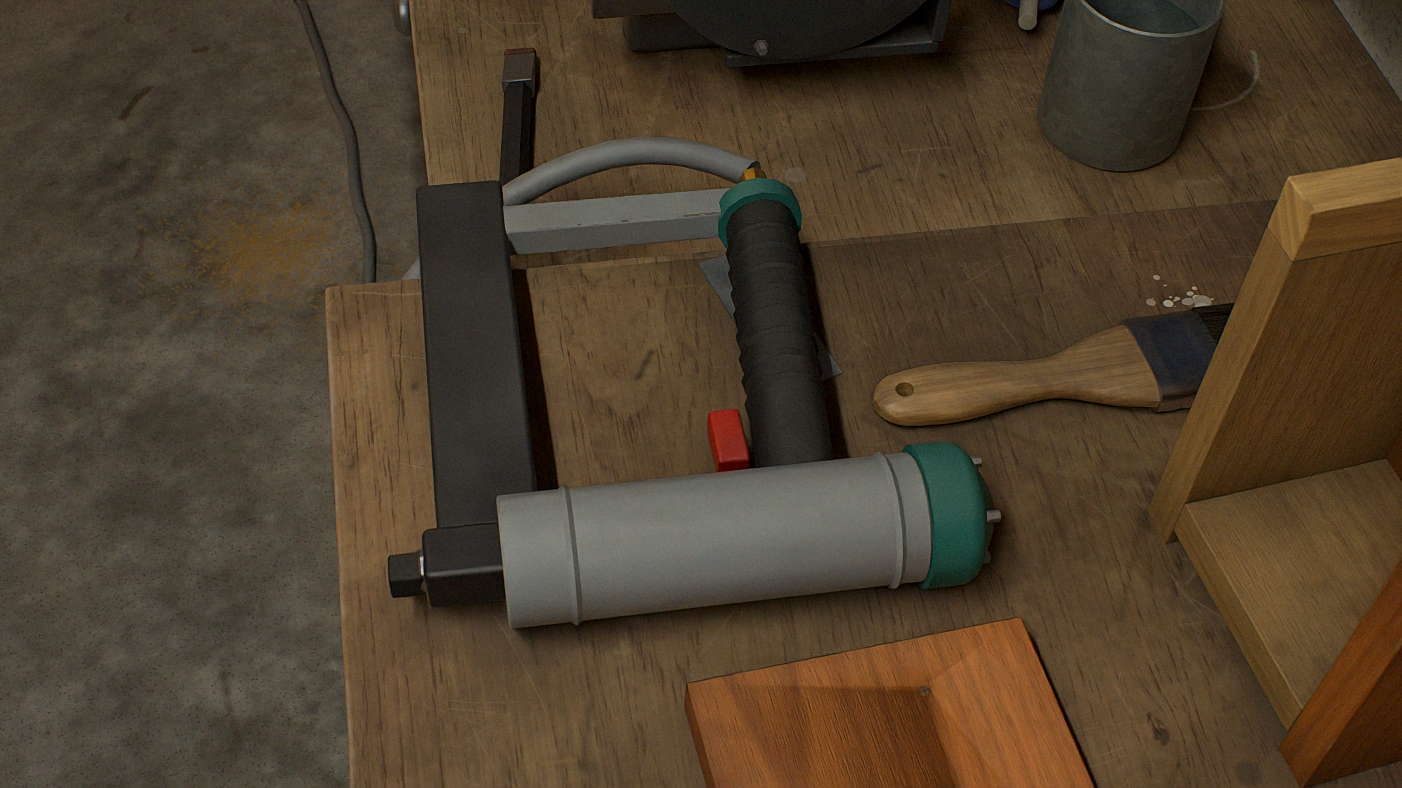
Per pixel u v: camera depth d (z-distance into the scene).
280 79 2.268
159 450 1.852
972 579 0.711
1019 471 0.750
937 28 0.956
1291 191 0.587
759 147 0.971
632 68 1.011
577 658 0.676
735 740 0.635
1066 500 0.741
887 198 0.949
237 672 1.678
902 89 1.012
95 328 1.962
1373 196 0.583
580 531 0.651
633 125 0.978
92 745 1.616
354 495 0.722
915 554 0.670
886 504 0.666
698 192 0.820
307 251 2.061
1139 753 0.662
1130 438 0.766
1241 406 0.659
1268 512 0.704
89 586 1.733
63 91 2.229
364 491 0.723
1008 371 0.770
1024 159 0.977
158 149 2.166
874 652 0.663
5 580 1.731
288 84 2.262
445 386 0.725
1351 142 1.005
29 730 1.622
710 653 0.681
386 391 0.760
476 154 0.954
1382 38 1.054
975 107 1.005
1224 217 0.866
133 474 1.828
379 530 0.711
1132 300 0.824
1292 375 0.653
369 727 0.650
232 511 1.804
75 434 1.859
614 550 0.651
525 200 0.879
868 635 0.690
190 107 2.221
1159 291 0.829
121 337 1.955
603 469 0.738
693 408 0.764
